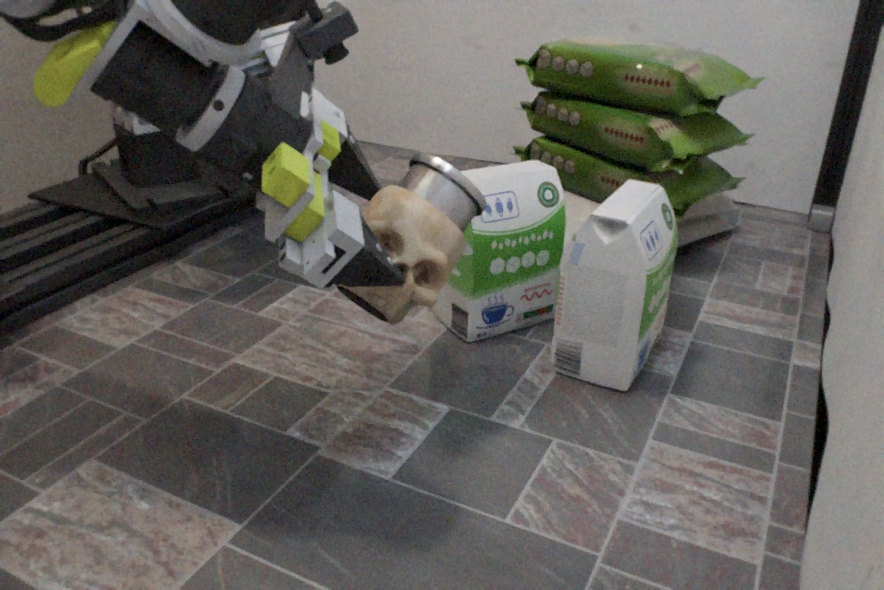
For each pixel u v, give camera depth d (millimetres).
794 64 964
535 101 922
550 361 672
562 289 619
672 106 783
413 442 564
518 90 1154
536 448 560
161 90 420
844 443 411
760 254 899
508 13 1114
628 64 804
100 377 634
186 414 590
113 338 693
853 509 356
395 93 1248
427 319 738
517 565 458
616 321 602
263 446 556
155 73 415
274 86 461
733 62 1001
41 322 718
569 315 623
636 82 799
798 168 1011
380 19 1208
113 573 445
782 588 443
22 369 643
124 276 811
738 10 973
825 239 947
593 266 596
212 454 547
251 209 978
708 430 583
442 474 532
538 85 885
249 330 712
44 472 524
